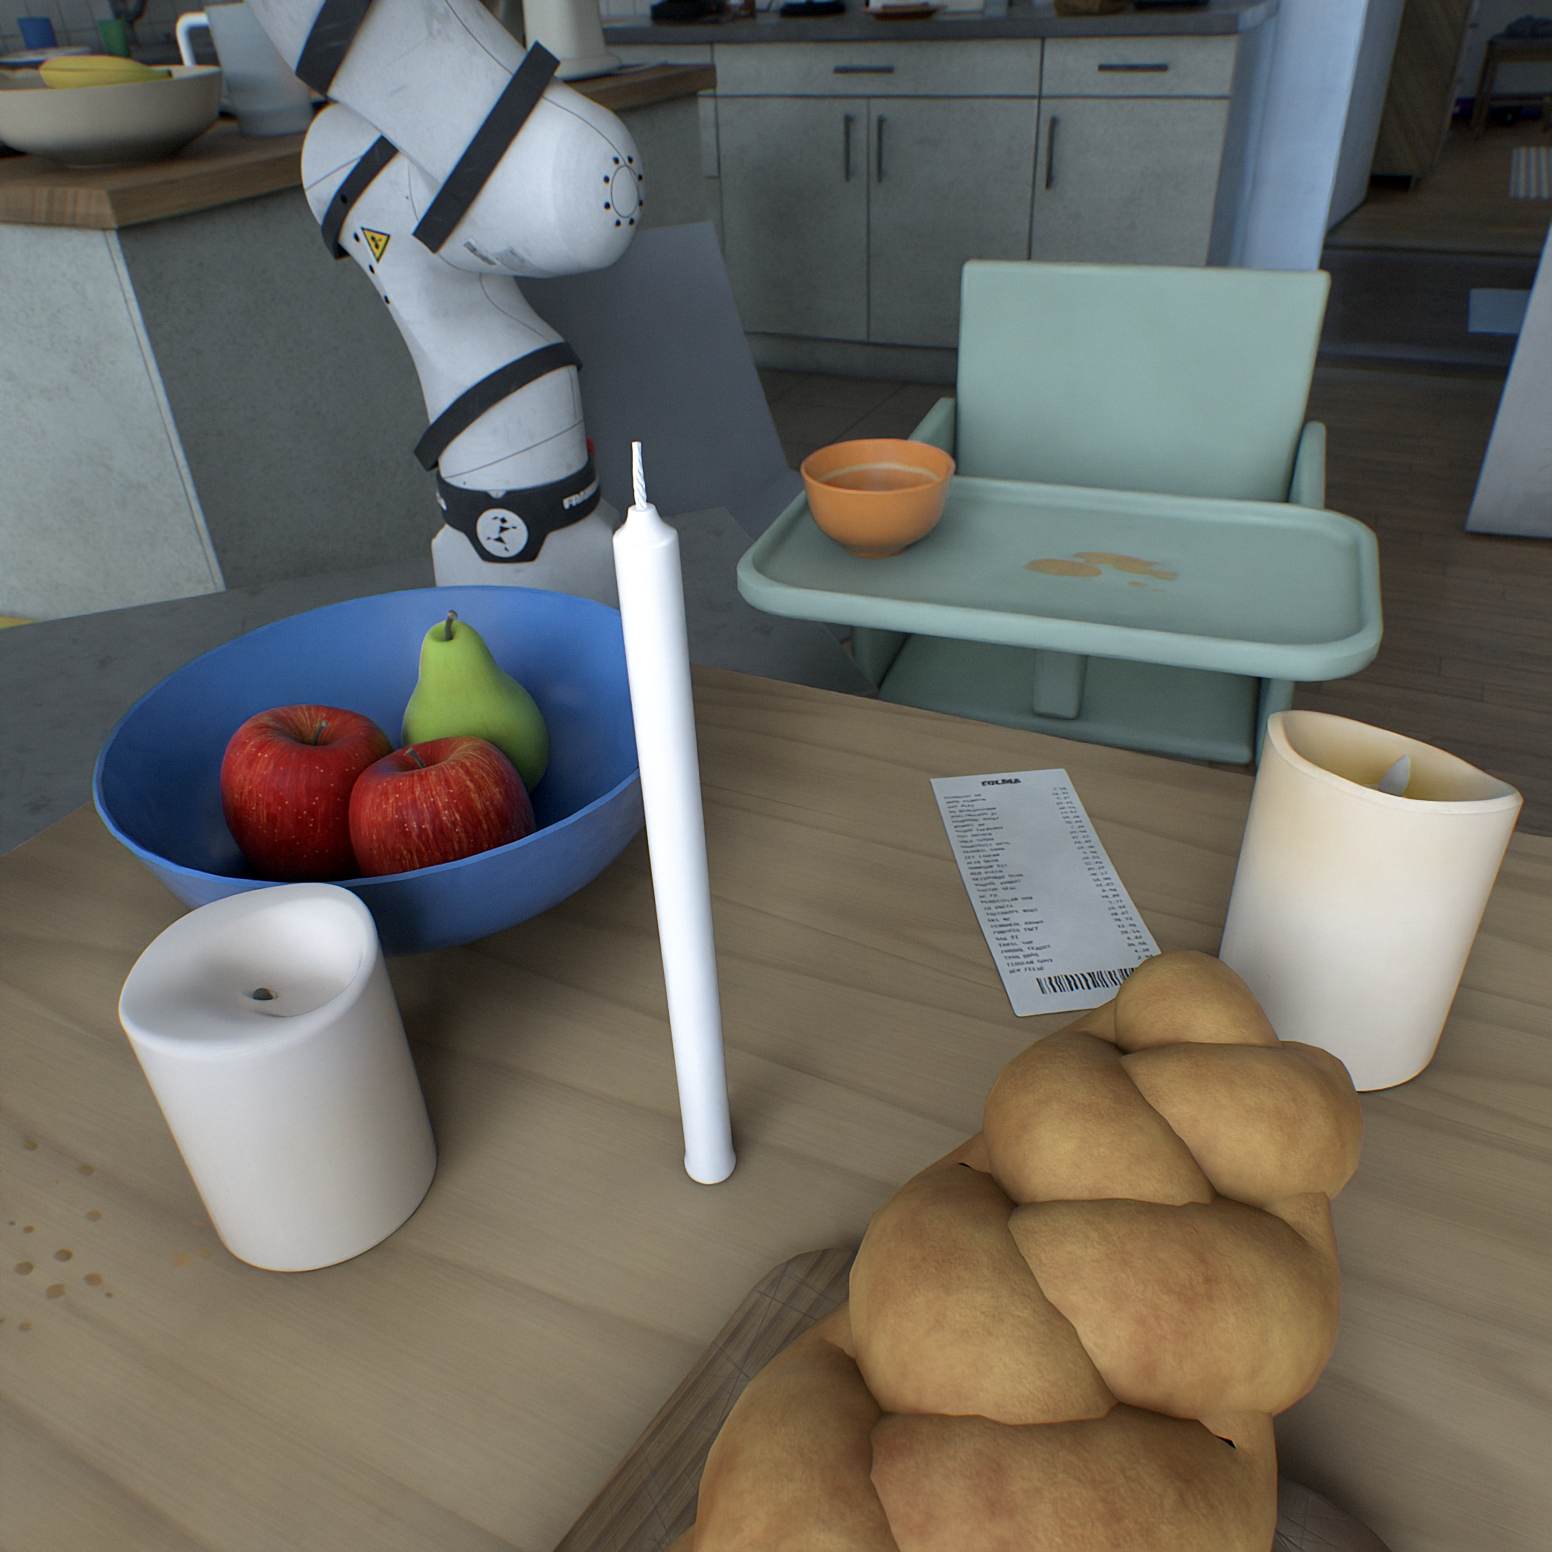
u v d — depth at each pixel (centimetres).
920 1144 44.1
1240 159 320.9
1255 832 43.5
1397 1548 32.6
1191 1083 32.5
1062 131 309.0
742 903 55.5
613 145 77.0
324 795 53.0
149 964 38.8
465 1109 46.3
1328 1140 32.8
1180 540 91.5
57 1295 40.5
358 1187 40.0
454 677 55.3
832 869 57.2
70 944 55.2
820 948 52.8
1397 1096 44.9
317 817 53.2
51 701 96.4
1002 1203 31.1
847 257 349.4
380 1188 40.7
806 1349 30.2
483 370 85.9
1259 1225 30.5
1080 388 118.8
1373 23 476.6
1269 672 75.5
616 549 30.5
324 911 40.5
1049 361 118.5
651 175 223.5
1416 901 40.2
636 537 30.2
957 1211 30.3
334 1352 38.5
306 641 63.4
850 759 64.7
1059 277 114.2
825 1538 24.0
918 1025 48.8
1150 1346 27.5
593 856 50.4
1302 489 101.7
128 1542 34.1
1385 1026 43.2
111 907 57.3
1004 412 122.6
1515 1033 47.1
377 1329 39.1
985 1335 26.9
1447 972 42.5
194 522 155.2
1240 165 322.9
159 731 57.0
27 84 152.6
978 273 116.5
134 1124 46.4
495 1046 48.9
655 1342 38.3
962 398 123.3
